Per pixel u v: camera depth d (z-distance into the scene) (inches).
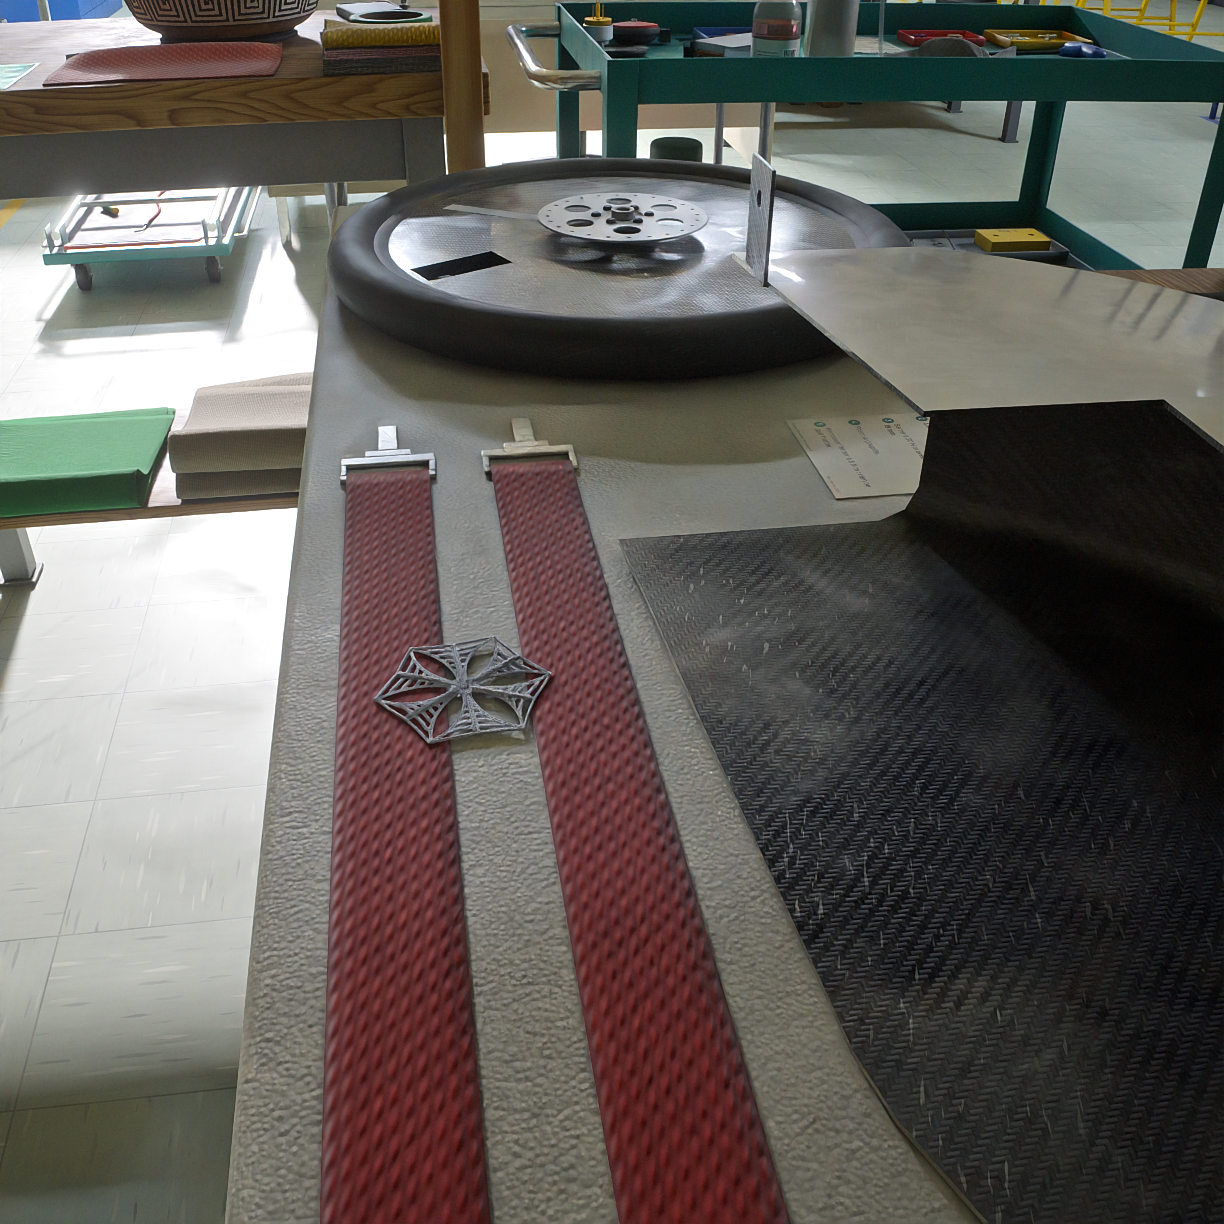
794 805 18.73
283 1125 14.15
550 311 33.26
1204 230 59.51
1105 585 23.97
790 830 18.28
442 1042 15.11
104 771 62.31
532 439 29.20
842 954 16.29
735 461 28.61
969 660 21.87
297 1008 15.56
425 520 25.98
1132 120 201.29
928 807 18.72
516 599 23.51
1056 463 23.95
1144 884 17.37
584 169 45.68
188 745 64.14
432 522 25.92
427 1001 15.63
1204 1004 15.58
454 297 32.95
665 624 22.66
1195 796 18.95
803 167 168.14
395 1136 14.01
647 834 18.23
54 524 61.29
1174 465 22.60
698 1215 13.25
